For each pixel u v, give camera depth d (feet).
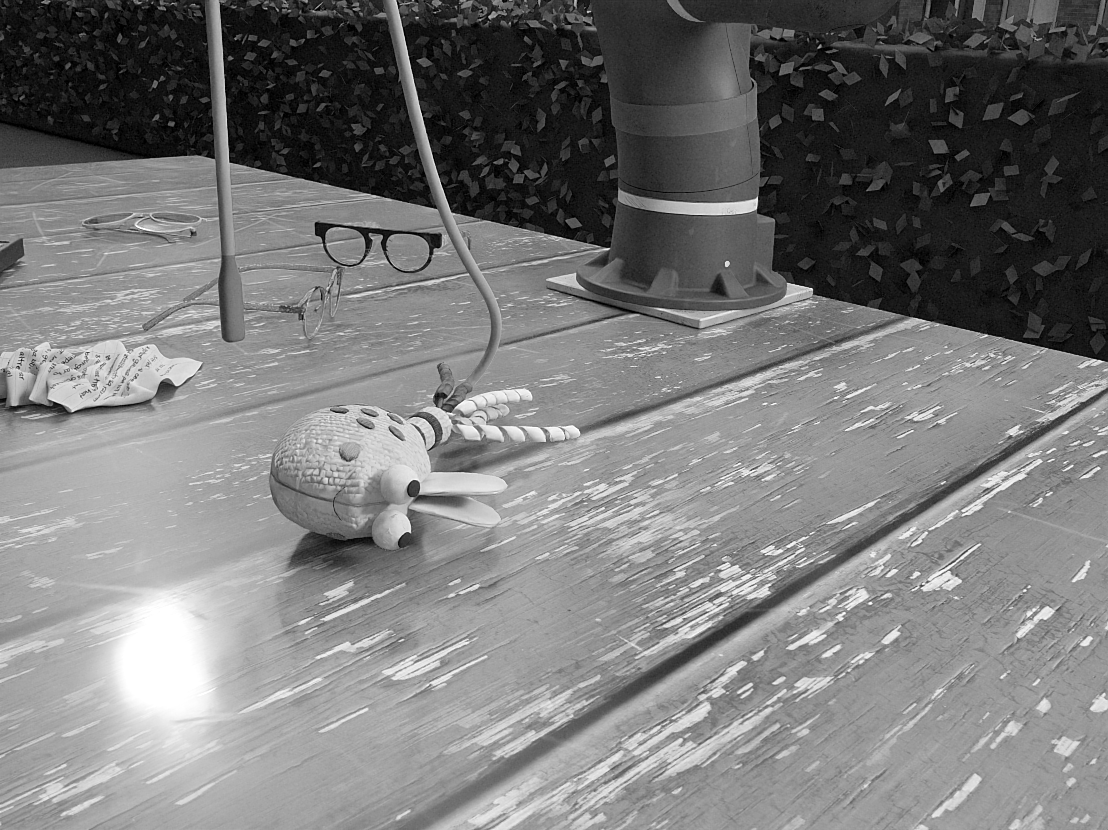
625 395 2.636
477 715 1.422
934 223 11.871
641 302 3.324
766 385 2.756
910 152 11.876
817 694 1.500
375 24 17.441
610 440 2.355
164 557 1.781
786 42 12.636
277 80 19.607
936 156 11.689
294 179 5.537
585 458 2.255
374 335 3.016
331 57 18.398
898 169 12.014
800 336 3.197
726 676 1.531
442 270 3.786
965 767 1.364
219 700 1.427
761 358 2.973
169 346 2.842
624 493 2.099
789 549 1.908
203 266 3.690
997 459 2.350
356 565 1.785
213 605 1.648
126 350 2.794
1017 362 3.046
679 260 3.358
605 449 2.306
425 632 1.604
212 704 1.418
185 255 3.833
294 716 1.403
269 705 1.422
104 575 1.718
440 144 16.756
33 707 1.394
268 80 19.558
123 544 1.816
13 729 1.351
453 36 15.845
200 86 21.171
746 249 3.432
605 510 2.024
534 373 2.764
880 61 11.537
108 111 24.267
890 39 11.979
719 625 1.659
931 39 11.395
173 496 1.998
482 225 4.593
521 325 3.175
